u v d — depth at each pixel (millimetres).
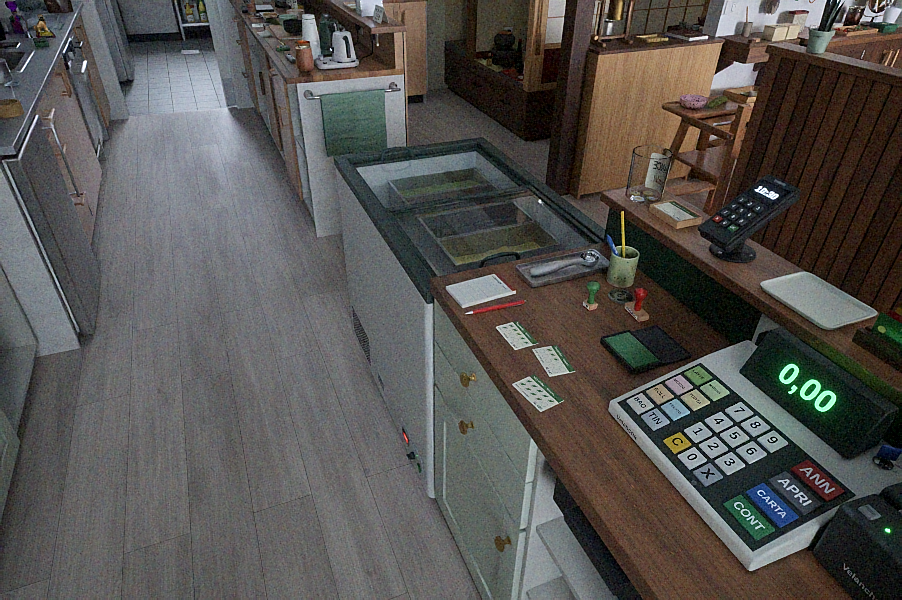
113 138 4815
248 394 2427
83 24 4766
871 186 2070
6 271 2379
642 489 941
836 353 997
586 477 958
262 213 3767
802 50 2218
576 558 1193
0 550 1863
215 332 2760
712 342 1248
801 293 1121
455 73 5810
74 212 2819
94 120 4134
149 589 1760
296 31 3766
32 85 2790
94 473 2100
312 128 3167
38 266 2412
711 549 858
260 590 1758
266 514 1967
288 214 3760
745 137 2497
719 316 1267
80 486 2055
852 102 2072
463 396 1426
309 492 2038
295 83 3017
